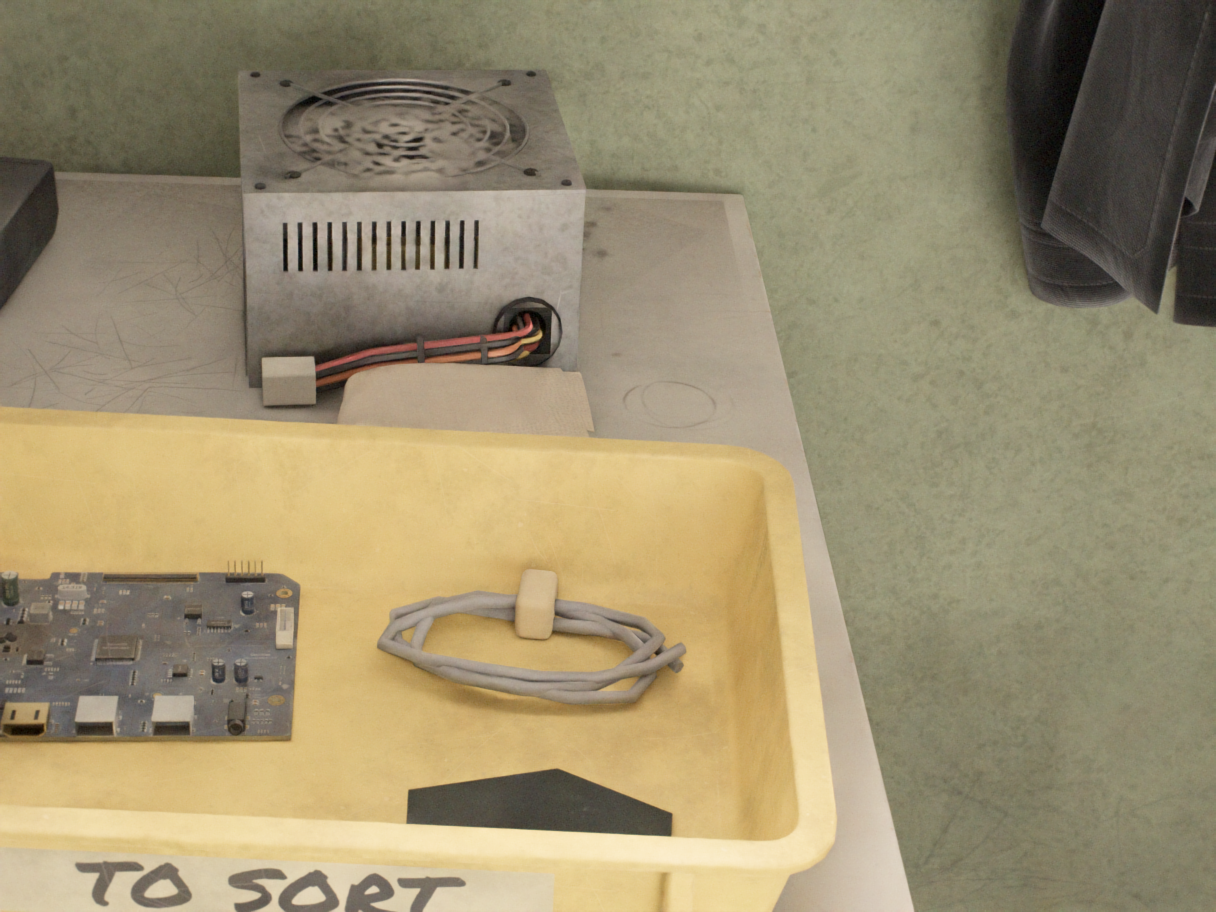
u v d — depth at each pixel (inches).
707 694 32.35
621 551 34.31
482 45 47.32
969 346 50.98
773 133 48.50
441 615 33.03
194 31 46.89
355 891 26.85
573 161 40.04
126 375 39.85
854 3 47.32
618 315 42.93
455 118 43.37
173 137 47.88
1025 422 51.91
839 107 48.32
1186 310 47.54
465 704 31.82
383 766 30.53
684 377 40.95
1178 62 40.87
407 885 26.77
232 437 33.82
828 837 26.55
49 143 47.80
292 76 42.78
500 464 33.96
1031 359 51.20
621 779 30.58
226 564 34.24
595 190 47.89
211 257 44.10
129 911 27.14
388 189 38.56
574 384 38.90
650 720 31.74
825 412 51.54
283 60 47.25
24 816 26.05
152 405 39.00
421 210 38.73
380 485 34.02
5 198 42.18
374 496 34.07
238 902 27.01
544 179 39.30
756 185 49.01
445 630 33.35
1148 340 51.13
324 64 47.34
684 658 33.08
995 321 50.74
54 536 34.18
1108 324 50.91
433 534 34.22
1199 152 44.49
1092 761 56.21
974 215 49.57
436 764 30.63
